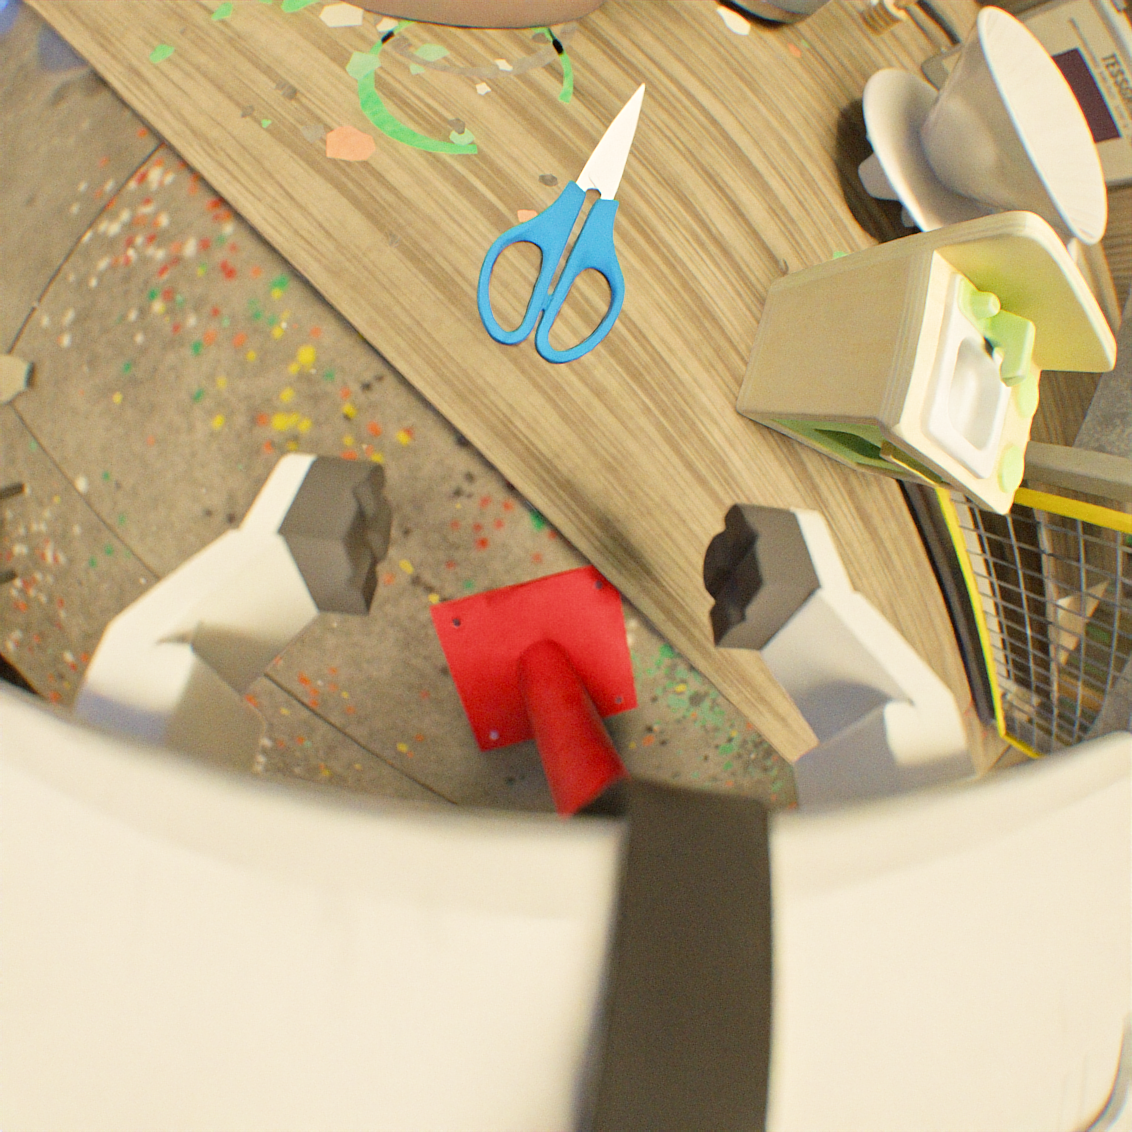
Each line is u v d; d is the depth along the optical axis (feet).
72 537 2.710
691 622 0.737
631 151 0.532
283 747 3.573
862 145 0.586
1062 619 1.141
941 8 0.502
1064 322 0.302
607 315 0.574
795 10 0.429
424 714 3.770
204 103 0.376
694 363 0.632
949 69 0.495
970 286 0.339
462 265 0.535
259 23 0.349
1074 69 0.268
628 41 0.475
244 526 0.173
